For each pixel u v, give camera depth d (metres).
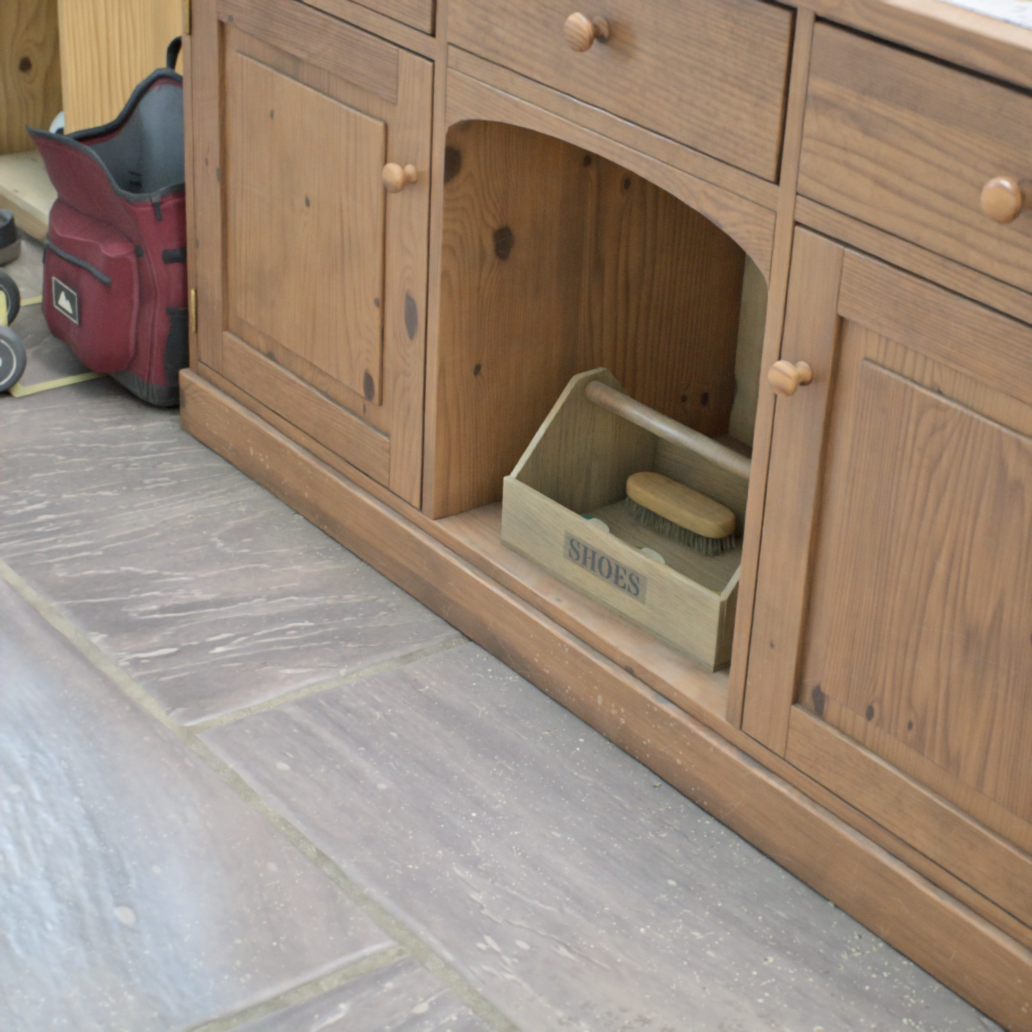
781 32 1.983
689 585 2.363
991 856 2.029
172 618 2.633
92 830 2.261
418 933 2.143
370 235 2.603
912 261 1.932
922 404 1.965
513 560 2.568
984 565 1.953
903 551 2.028
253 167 2.776
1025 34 1.766
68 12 3.332
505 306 2.579
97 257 3.043
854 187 1.958
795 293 2.054
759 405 2.132
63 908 2.150
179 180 3.150
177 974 2.073
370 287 2.630
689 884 2.229
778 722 2.223
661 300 2.722
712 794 2.318
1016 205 1.780
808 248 2.027
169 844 2.246
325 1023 2.024
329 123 2.614
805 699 2.196
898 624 2.057
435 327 2.538
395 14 2.445
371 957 2.112
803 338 2.060
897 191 1.919
